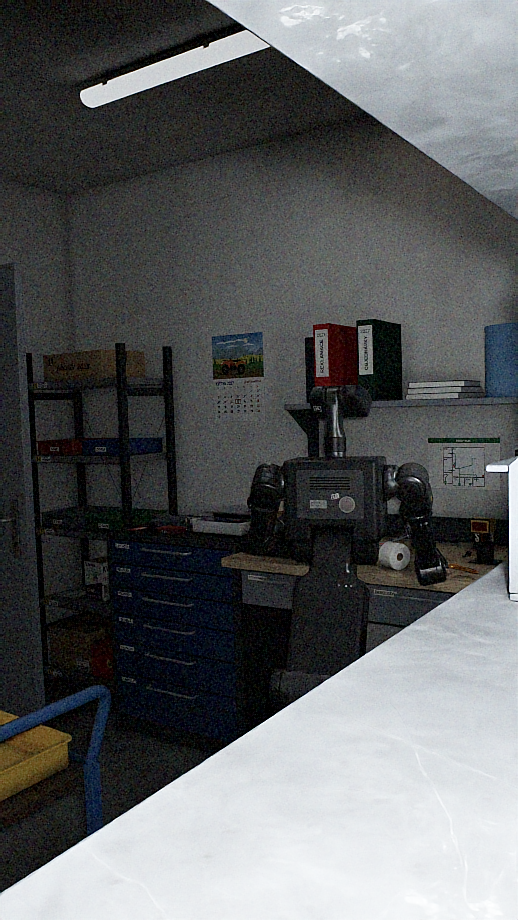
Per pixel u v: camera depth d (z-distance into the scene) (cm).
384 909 14.1
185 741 330.6
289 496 222.5
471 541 305.5
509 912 13.9
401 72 25.0
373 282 324.1
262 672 322.7
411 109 28.2
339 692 25.2
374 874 15.2
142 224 393.2
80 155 357.1
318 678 206.0
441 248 306.4
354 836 16.6
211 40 243.1
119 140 339.1
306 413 331.9
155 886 15.1
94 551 431.7
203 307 375.4
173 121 318.8
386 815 17.5
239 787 19.0
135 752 326.0
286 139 342.1
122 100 294.9
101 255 411.1
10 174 381.3
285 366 351.8
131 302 401.6
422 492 216.8
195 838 16.8
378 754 20.6
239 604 293.4
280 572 276.9
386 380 303.4
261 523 246.1
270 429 359.0
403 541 314.0
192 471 387.3
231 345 367.6
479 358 301.4
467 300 302.2
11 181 391.5
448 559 275.1
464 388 279.2
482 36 22.5
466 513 309.2
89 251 415.9
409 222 313.0
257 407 362.0
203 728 321.5
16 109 299.4
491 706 23.5
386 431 326.1
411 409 319.0
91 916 14.2
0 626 297.1
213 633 314.4
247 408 365.2
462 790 18.5
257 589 284.7
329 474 218.0
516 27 22.0
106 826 17.4
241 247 360.2
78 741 338.4
